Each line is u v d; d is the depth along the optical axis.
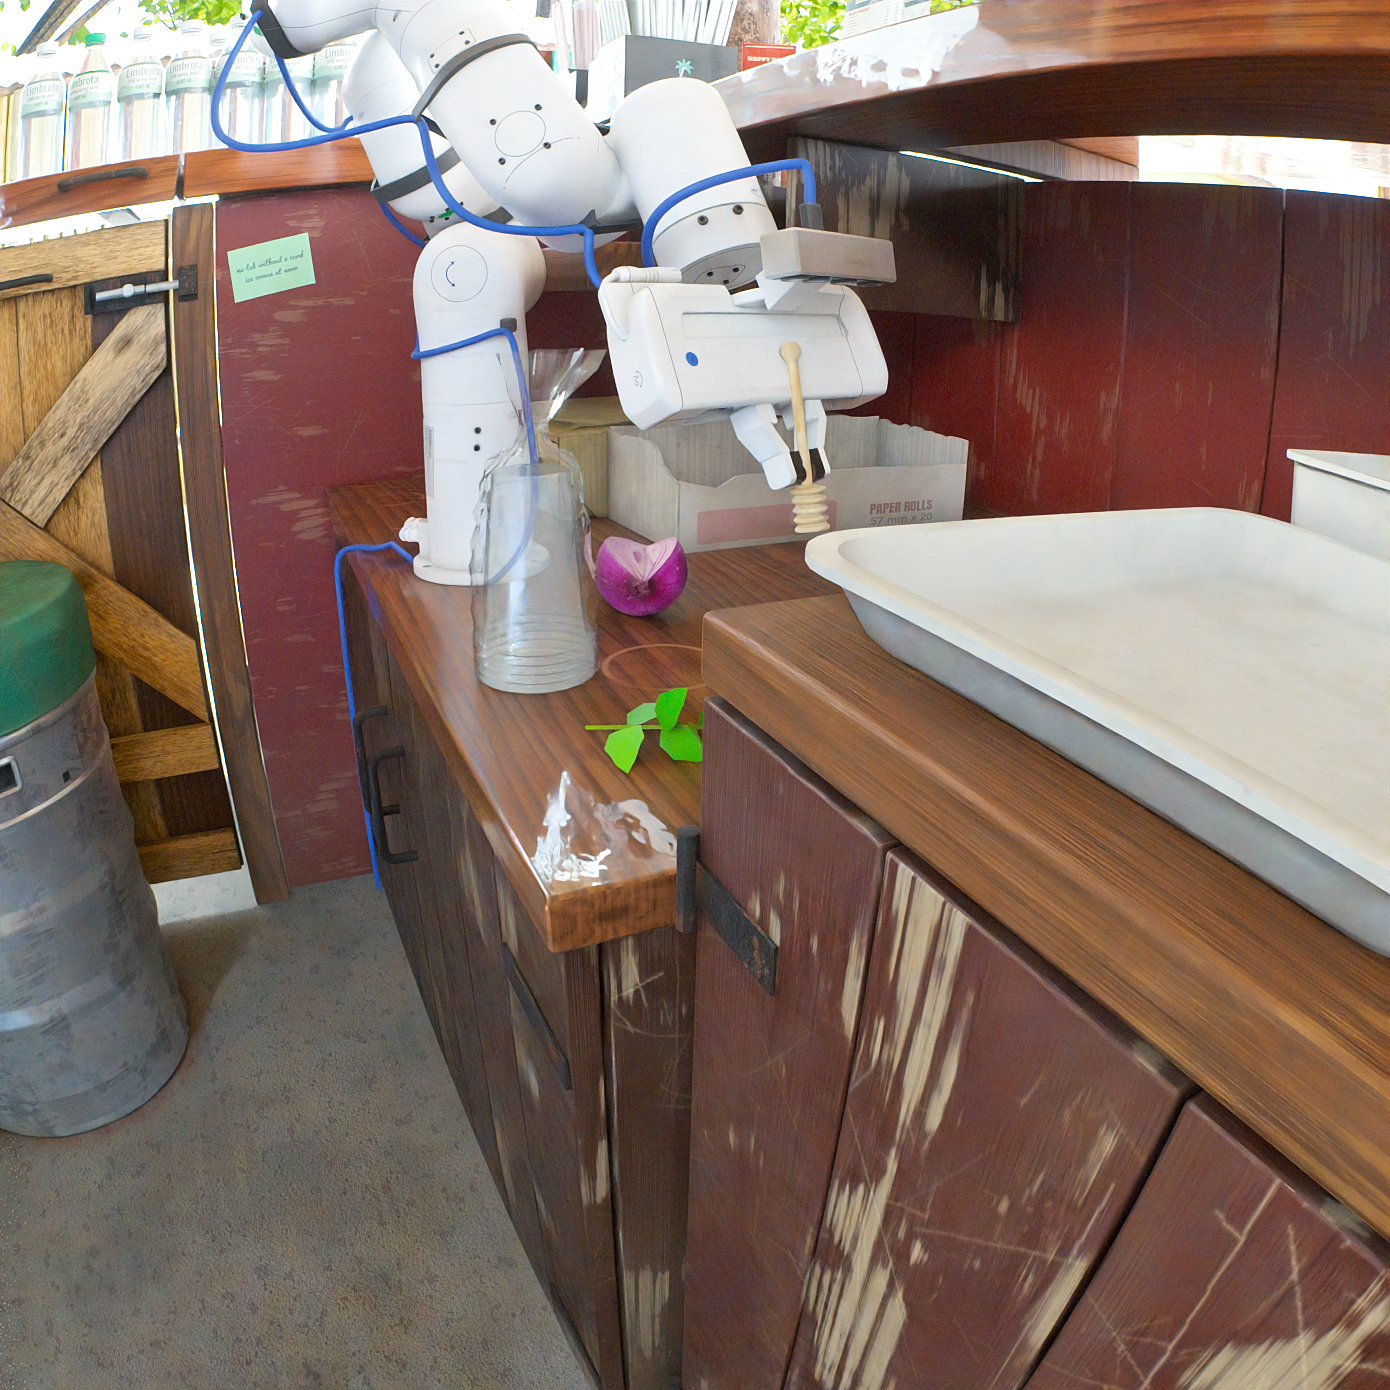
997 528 0.379
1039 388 1.082
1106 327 0.964
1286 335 0.753
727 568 0.890
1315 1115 0.148
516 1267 0.880
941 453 1.089
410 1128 1.055
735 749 0.363
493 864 0.556
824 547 0.336
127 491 1.168
